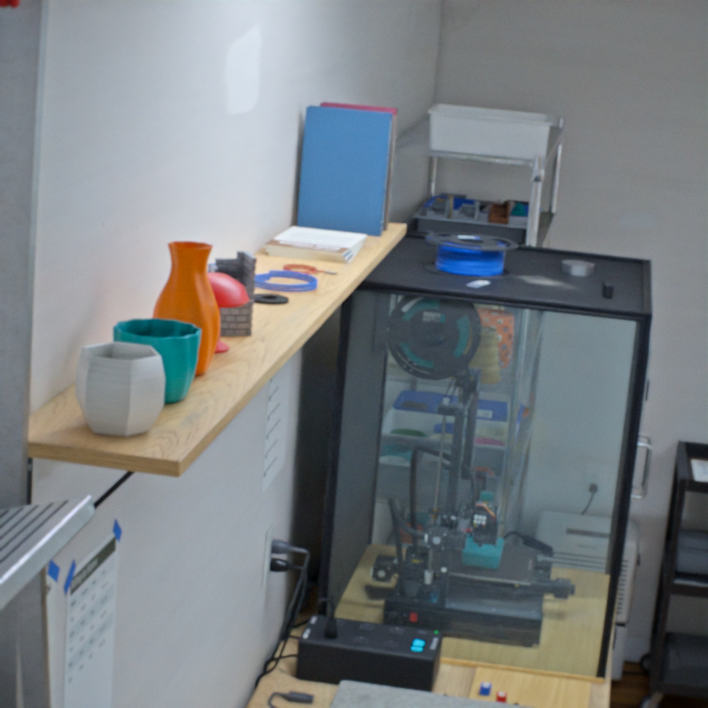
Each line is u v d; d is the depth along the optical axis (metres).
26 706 1.674
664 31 5.165
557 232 5.360
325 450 3.981
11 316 1.620
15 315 1.619
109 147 2.037
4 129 1.580
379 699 3.244
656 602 5.516
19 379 1.632
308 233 3.070
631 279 3.705
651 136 5.243
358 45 3.772
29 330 1.630
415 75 4.818
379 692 3.276
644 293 3.511
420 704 3.236
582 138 5.282
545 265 3.788
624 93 5.228
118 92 2.044
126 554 2.331
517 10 5.229
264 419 3.204
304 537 3.825
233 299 2.175
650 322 3.312
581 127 5.275
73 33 1.849
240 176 2.761
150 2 2.129
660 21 5.160
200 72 2.423
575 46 5.223
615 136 5.262
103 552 2.213
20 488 1.657
